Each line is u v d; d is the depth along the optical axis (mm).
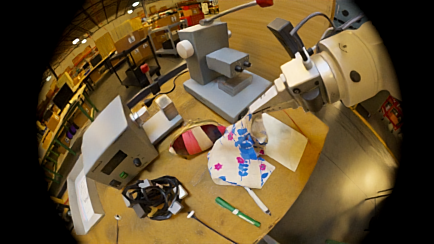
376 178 573
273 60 472
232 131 256
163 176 300
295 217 751
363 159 817
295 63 111
